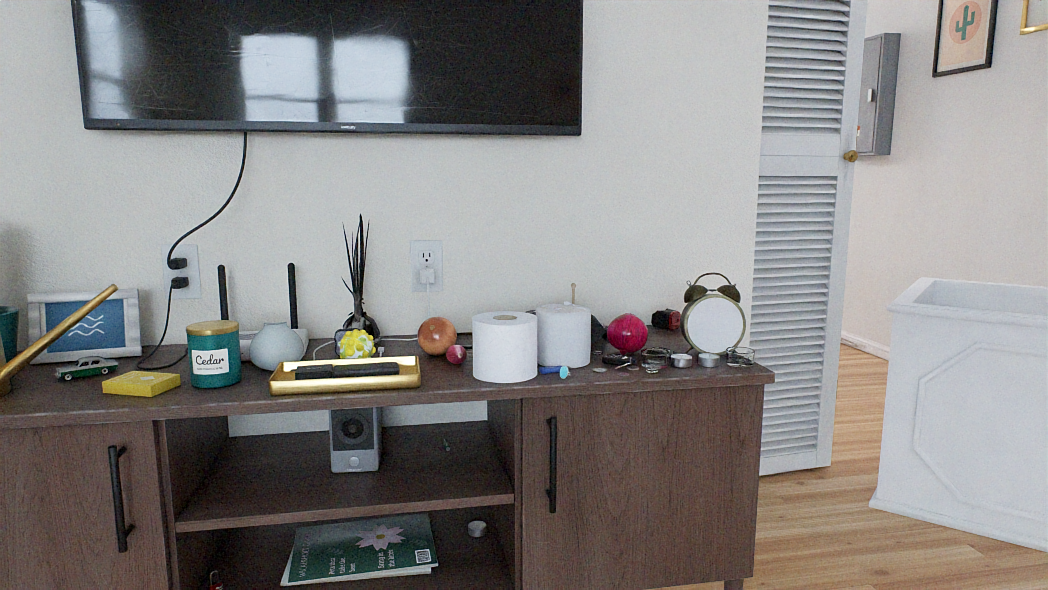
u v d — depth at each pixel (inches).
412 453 55.19
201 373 44.82
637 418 48.16
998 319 65.77
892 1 129.83
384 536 55.78
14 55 51.69
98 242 54.87
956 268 116.82
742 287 66.03
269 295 58.00
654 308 64.70
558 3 55.77
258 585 49.93
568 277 62.63
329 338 58.80
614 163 61.67
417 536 55.79
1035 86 101.43
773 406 80.50
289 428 59.55
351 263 58.82
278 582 50.30
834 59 75.35
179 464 45.56
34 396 43.45
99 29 50.03
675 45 60.94
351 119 54.28
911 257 127.00
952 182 117.11
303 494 48.12
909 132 126.55
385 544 54.58
